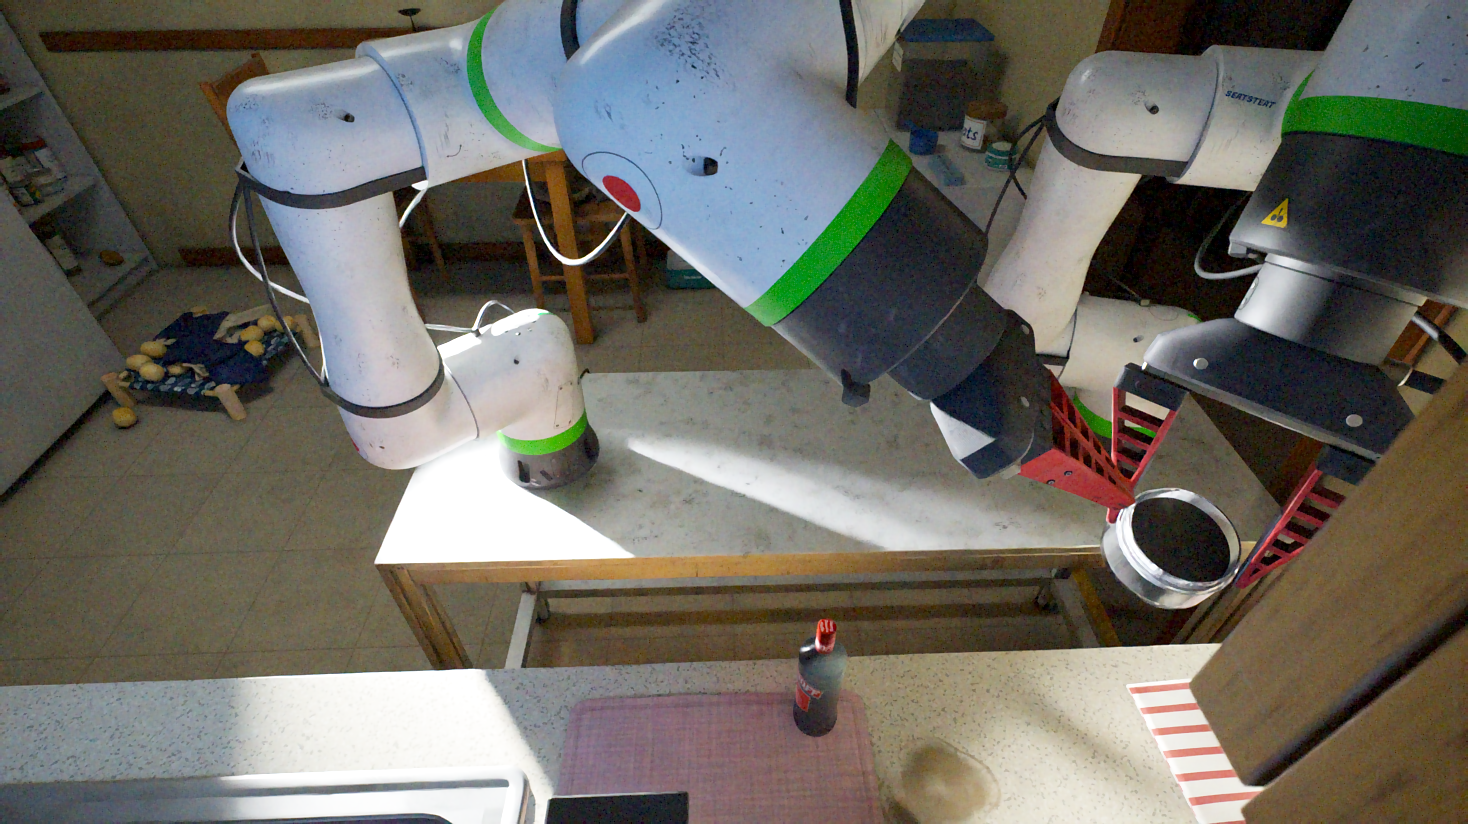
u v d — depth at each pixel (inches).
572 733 25.41
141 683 26.99
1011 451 12.43
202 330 97.36
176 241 118.98
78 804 23.67
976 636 68.02
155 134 107.33
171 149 108.90
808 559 39.00
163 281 118.06
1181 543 15.30
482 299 113.65
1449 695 3.04
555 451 41.08
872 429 46.15
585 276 103.11
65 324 87.99
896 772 24.48
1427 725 3.14
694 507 41.13
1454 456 3.05
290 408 93.53
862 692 26.67
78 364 89.64
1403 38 10.92
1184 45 126.18
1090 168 27.61
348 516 79.50
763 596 71.46
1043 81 73.50
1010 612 70.01
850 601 71.00
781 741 25.18
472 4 97.43
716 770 24.43
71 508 80.47
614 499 41.61
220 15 97.19
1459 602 3.06
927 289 11.84
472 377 35.48
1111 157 26.87
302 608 70.51
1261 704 4.19
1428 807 3.14
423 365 31.45
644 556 38.49
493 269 120.83
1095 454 14.66
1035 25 74.97
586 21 18.62
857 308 11.99
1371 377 12.55
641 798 11.75
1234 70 24.49
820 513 40.77
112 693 26.70
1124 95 25.49
